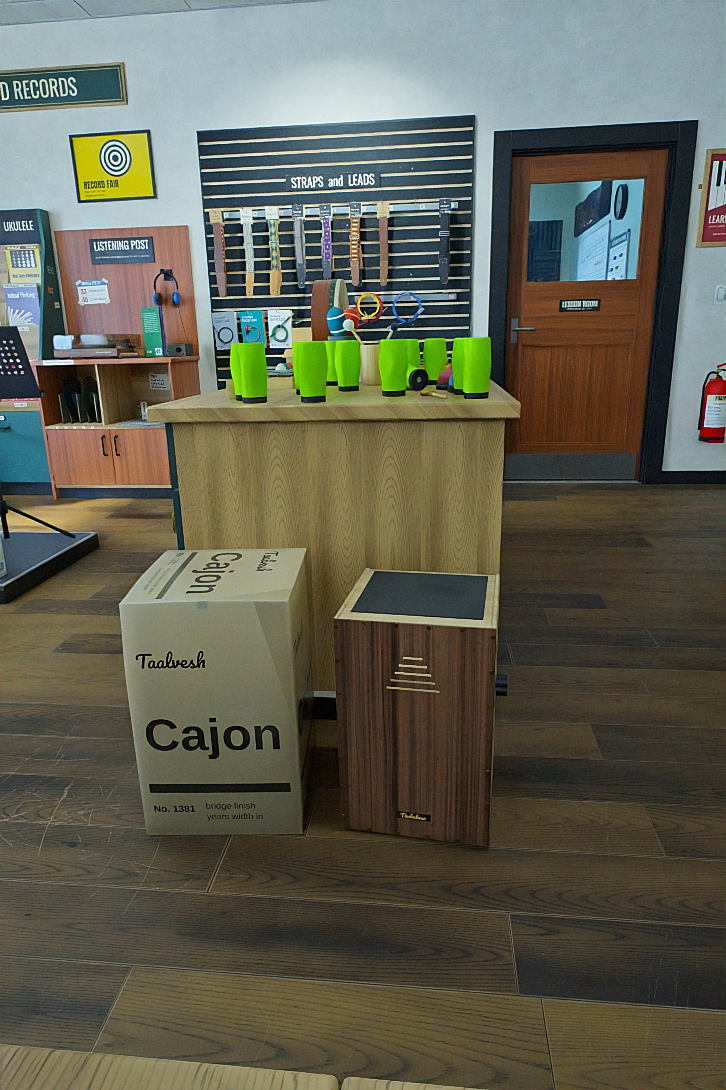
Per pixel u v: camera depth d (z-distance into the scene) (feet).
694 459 14.855
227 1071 0.563
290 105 13.704
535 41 12.955
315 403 5.094
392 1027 3.302
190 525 5.465
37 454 14.970
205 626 4.179
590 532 11.497
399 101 13.482
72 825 4.747
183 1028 3.320
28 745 5.714
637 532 11.433
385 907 4.000
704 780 5.067
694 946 3.699
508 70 13.137
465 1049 3.192
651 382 14.525
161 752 4.440
